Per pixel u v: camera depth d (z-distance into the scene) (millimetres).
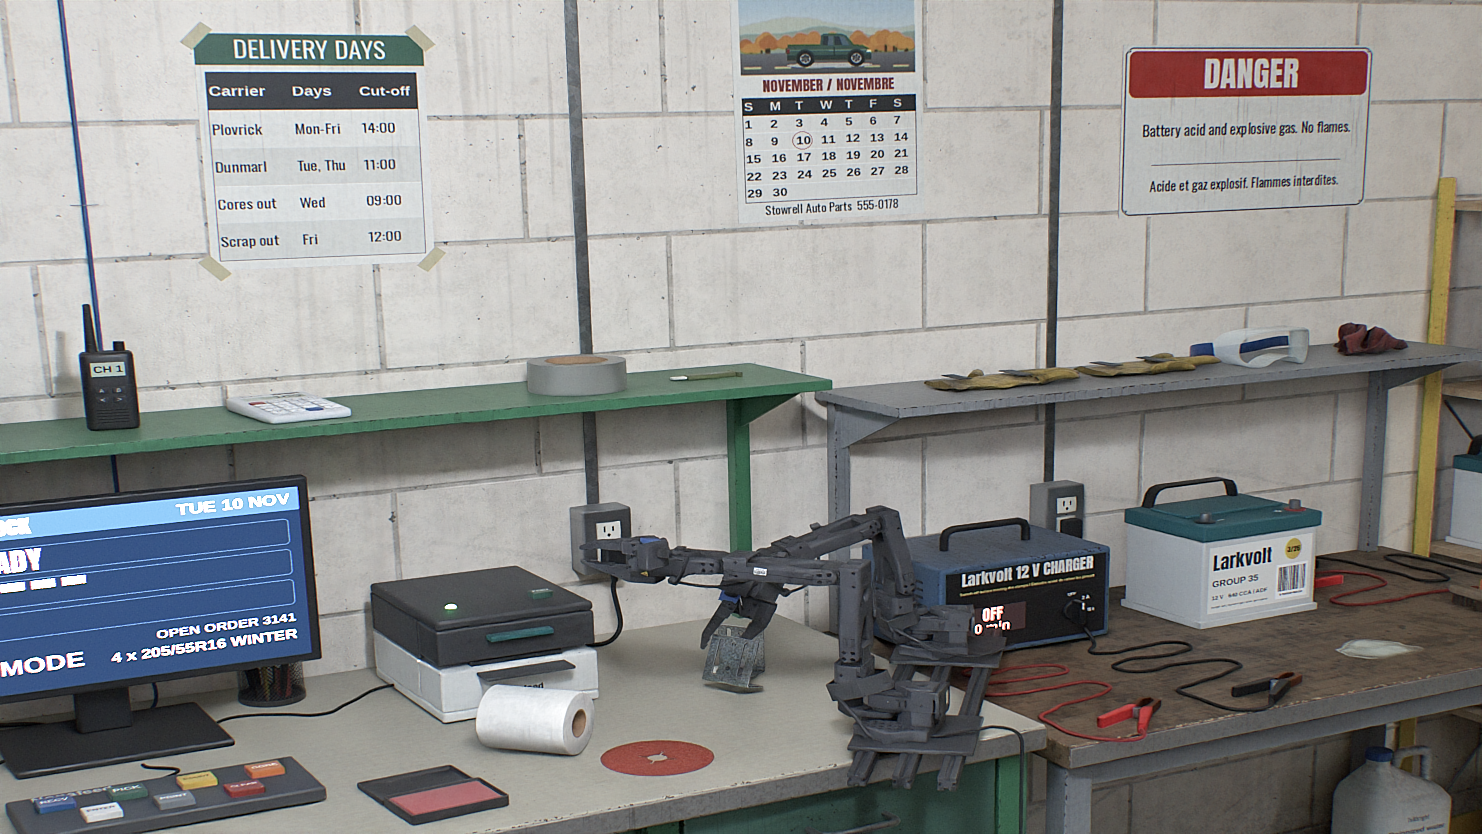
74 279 2358
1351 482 3426
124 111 2341
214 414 2390
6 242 2313
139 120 2351
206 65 2371
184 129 2377
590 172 2634
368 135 2482
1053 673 2715
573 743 2256
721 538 2860
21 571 2225
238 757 2278
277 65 2410
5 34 2261
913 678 2551
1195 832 3446
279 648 2388
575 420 2708
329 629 2612
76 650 2274
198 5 2352
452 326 2594
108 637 2288
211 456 2485
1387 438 3442
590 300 2677
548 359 2562
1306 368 3006
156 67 2346
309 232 2476
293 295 2486
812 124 2772
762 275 2792
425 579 2565
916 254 2903
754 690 2509
